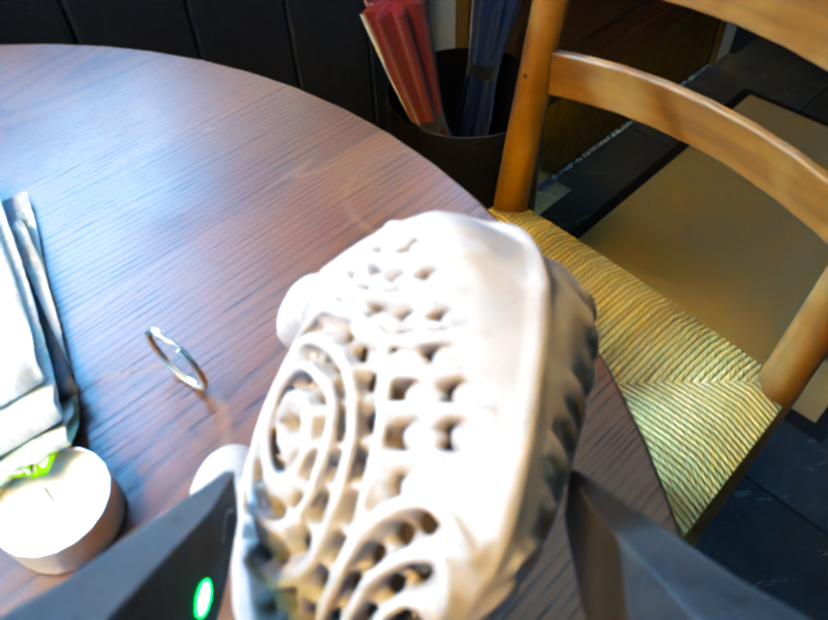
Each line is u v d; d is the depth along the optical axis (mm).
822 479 1035
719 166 1495
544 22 635
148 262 315
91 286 307
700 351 643
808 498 1017
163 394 269
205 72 417
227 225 329
